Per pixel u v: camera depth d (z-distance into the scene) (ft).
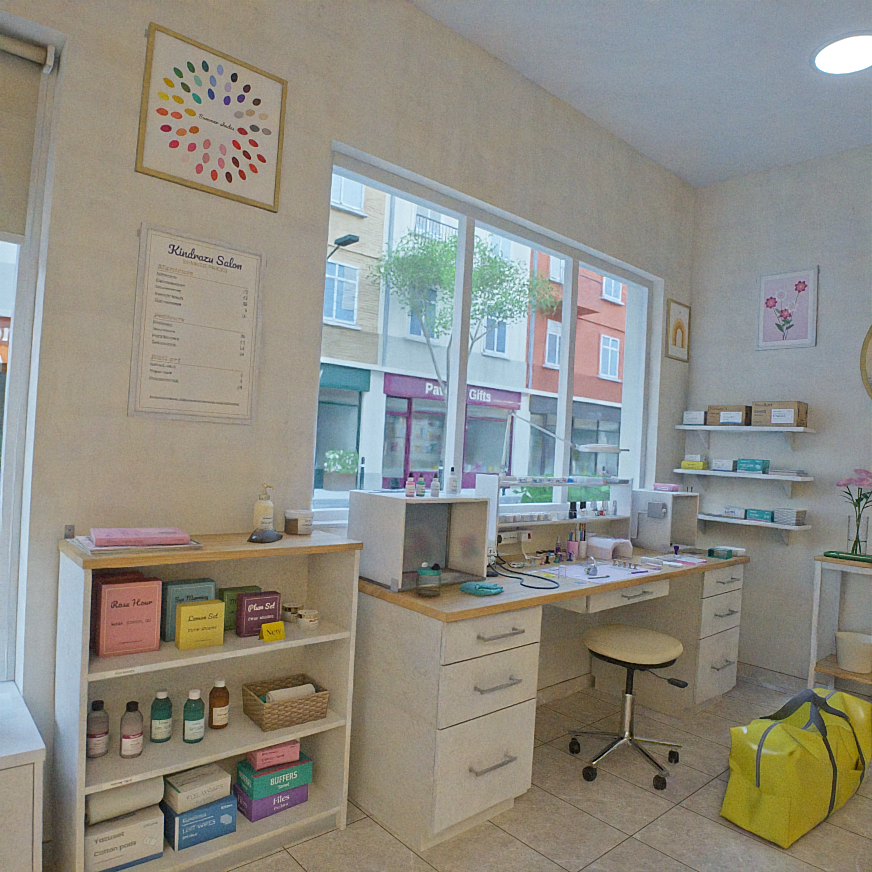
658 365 12.285
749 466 11.484
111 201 5.749
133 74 5.824
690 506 11.187
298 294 7.067
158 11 5.945
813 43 8.161
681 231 12.710
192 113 6.172
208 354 6.369
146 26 5.879
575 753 8.424
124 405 5.888
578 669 10.754
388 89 7.799
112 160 5.739
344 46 7.356
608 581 7.771
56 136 5.495
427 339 55.308
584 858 6.166
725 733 9.243
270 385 6.874
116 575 5.594
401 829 6.391
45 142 5.754
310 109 7.089
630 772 7.972
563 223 10.160
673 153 11.610
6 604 5.658
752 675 11.688
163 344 6.071
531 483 9.103
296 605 6.734
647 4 7.714
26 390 5.733
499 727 6.557
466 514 7.734
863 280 10.646
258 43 6.644
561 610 10.205
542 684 10.118
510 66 9.248
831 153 11.091
